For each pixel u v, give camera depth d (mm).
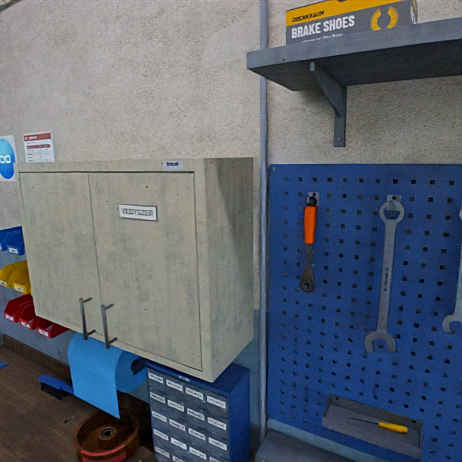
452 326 757
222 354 887
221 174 804
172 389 1107
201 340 841
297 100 857
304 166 860
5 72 1468
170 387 1117
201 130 1016
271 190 918
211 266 799
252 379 1100
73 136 1312
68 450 1224
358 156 811
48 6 1250
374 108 773
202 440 1076
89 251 997
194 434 1061
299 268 920
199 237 783
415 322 797
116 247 933
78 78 1238
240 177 891
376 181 801
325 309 927
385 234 741
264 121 890
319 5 595
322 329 920
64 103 1303
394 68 619
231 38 912
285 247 952
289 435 1069
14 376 1659
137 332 959
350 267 850
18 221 1640
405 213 764
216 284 827
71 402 1480
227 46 923
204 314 820
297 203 888
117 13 1091
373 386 878
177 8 977
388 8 536
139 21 1053
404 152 759
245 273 969
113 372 1114
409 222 763
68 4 1195
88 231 982
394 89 745
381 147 781
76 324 1109
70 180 980
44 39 1295
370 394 886
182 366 894
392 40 495
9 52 1427
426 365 801
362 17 560
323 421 869
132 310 951
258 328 1049
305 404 993
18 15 1352
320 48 547
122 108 1157
